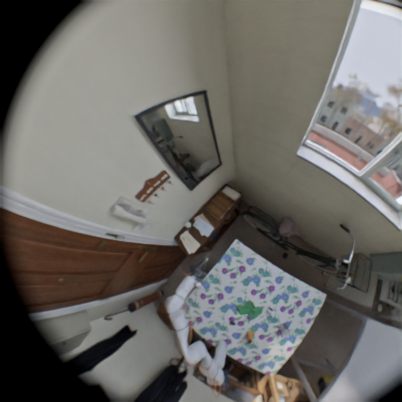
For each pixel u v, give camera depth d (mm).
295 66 216
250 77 351
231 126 719
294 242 1465
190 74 260
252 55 248
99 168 171
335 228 738
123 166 260
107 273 241
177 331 160
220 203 1023
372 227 412
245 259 751
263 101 434
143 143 297
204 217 934
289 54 186
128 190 319
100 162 168
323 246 1130
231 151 928
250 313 481
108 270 256
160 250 709
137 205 380
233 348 282
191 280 371
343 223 627
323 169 486
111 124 151
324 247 1129
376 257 433
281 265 1272
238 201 1043
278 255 1365
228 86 449
